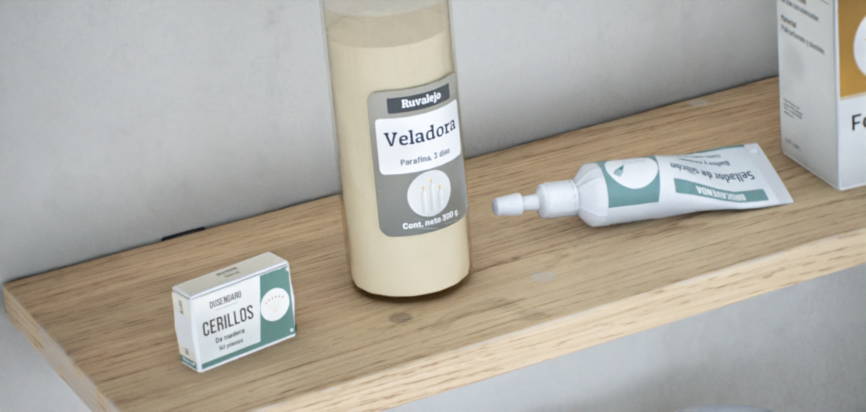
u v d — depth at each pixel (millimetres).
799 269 1262
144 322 1239
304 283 1265
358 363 1179
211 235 1330
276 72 1334
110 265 1305
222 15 1309
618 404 1506
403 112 1193
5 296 1293
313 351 1195
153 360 1200
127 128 1305
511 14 1388
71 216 1306
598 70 1425
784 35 1336
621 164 1293
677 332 1509
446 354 1182
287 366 1182
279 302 1200
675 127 1416
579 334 1213
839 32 1283
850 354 1577
